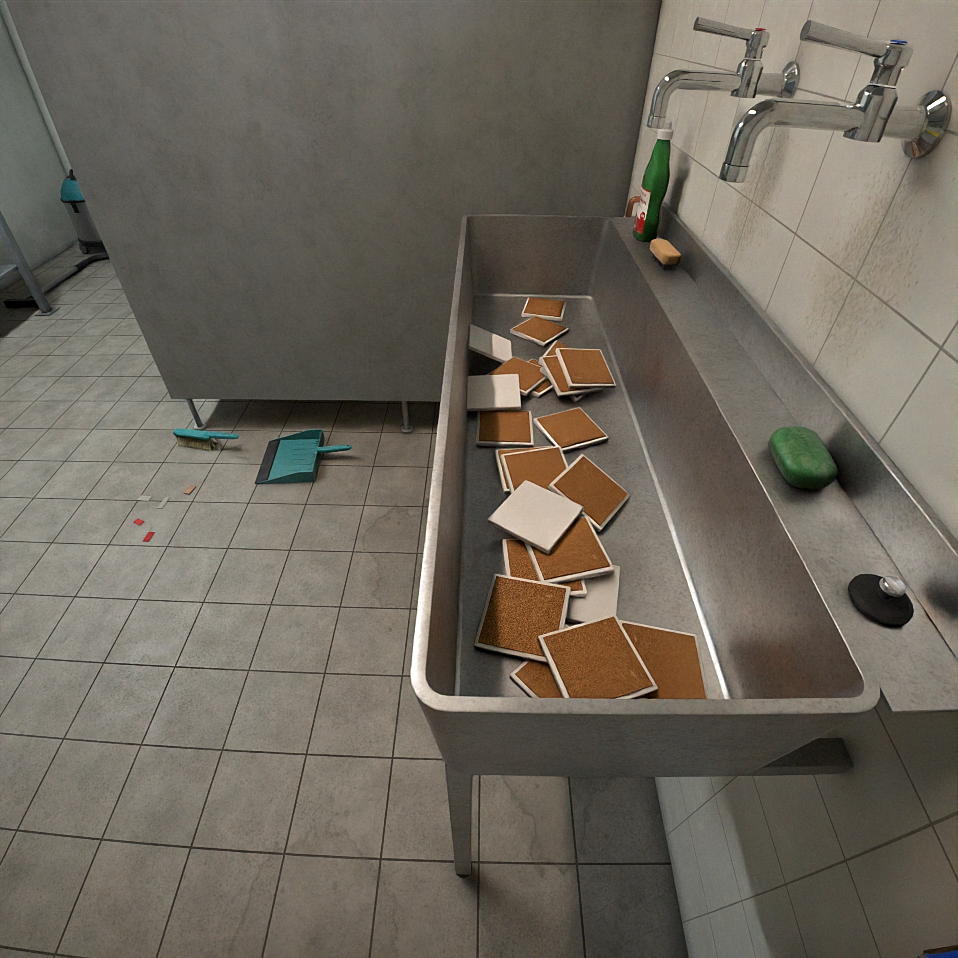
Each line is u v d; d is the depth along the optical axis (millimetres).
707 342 780
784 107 429
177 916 936
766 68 706
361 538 1640
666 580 697
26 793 1082
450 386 684
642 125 1292
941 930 400
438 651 472
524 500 753
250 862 1008
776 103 429
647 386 914
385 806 1090
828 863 552
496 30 1180
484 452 890
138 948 897
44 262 3440
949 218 420
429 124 1320
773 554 521
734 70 801
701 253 916
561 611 623
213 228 1509
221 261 1578
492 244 1277
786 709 373
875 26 493
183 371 1856
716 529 640
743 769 494
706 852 858
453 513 655
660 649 596
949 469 425
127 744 1170
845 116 430
